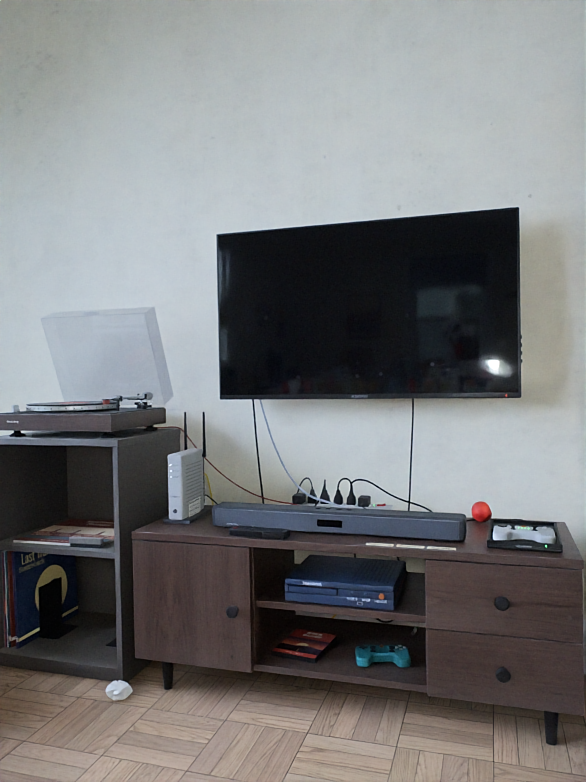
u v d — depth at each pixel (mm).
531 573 1527
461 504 2057
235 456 2287
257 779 1463
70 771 1505
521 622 1536
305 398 2076
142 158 2371
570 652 1505
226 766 1514
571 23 1931
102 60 2413
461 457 2054
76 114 2451
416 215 2080
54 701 1834
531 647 1530
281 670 1742
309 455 2205
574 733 1626
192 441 2336
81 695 1866
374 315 2001
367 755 1548
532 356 1984
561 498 1968
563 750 1554
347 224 2020
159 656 1830
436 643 1597
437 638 1596
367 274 2005
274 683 1919
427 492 2089
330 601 1717
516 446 2004
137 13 2364
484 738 1611
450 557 1582
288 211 2208
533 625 1528
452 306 1931
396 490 2118
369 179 2123
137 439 2002
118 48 2391
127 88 2384
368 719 1709
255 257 2114
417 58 2068
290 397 2091
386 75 2099
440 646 1594
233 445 2288
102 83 2415
